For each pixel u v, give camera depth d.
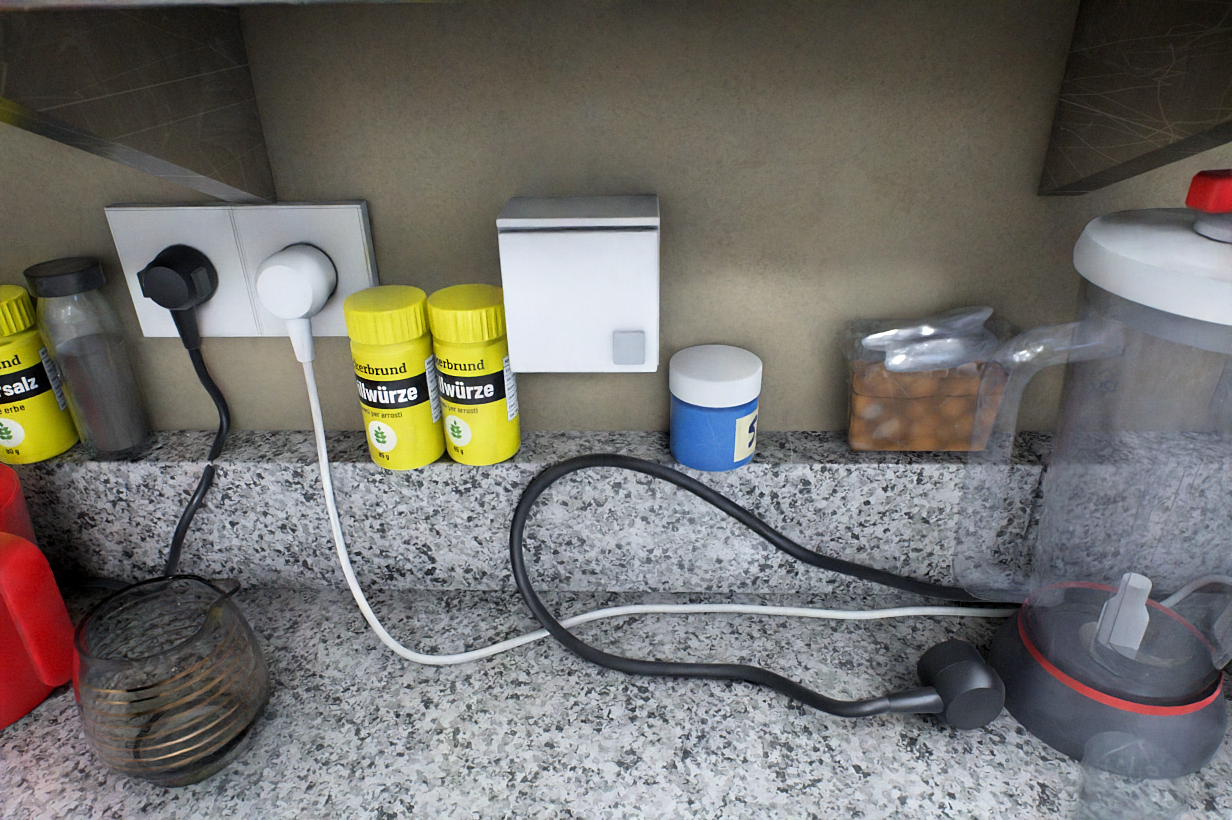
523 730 0.461
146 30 0.360
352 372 0.541
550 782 0.431
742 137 0.462
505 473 0.521
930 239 0.485
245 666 0.427
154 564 0.567
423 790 0.428
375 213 0.491
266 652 0.520
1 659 0.453
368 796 0.426
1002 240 0.484
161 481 0.534
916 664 0.500
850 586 0.553
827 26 0.434
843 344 0.519
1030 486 0.511
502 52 0.446
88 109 0.323
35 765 0.447
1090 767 0.432
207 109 0.410
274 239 0.489
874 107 0.452
